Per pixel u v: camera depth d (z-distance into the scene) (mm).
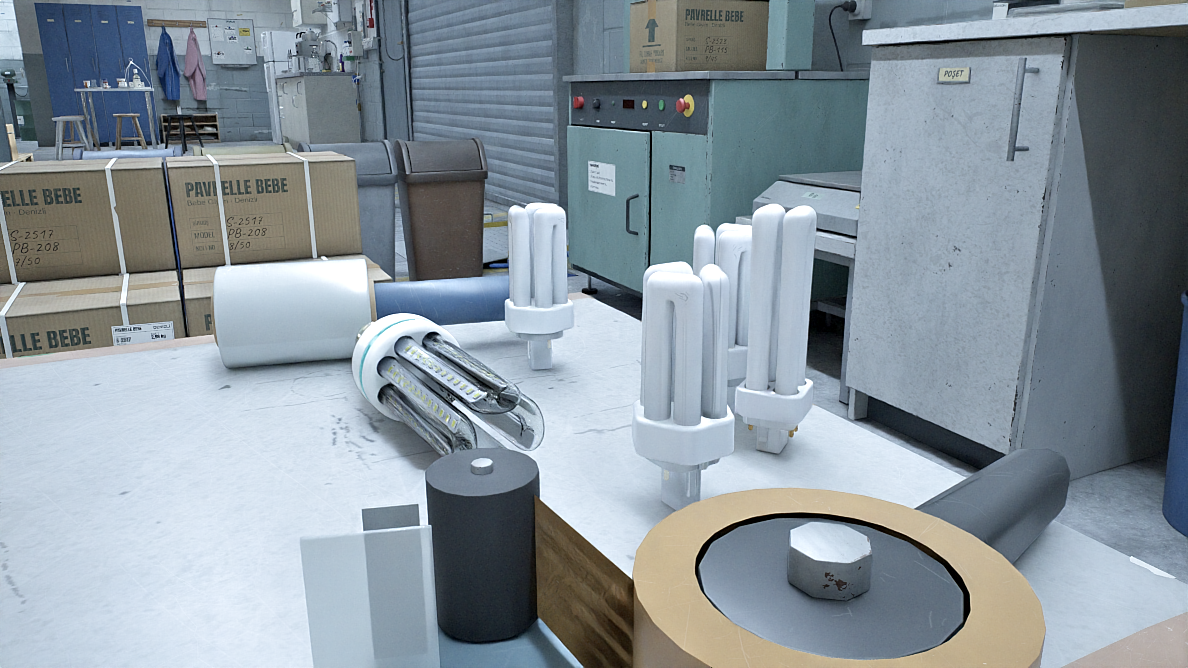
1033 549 363
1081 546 365
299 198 1927
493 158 5491
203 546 368
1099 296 1566
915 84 1667
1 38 13475
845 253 1958
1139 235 1574
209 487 422
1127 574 344
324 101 9177
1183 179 1592
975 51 1536
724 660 209
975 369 1622
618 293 3195
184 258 1851
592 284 3343
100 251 1778
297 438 481
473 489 286
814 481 426
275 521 389
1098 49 1405
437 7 6216
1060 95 1408
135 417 513
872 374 1871
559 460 451
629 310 2951
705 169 2322
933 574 248
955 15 2299
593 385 565
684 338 361
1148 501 1581
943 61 1601
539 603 305
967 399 1647
